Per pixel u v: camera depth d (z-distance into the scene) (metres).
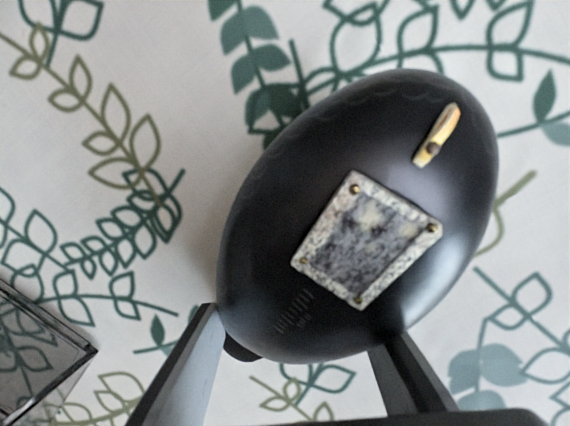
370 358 0.097
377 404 0.137
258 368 0.140
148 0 0.109
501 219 0.112
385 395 0.082
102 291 0.140
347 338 0.073
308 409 0.142
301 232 0.060
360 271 0.059
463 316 0.123
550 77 0.100
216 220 0.125
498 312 0.121
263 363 0.139
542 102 0.102
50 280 0.142
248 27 0.107
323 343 0.076
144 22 0.111
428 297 0.063
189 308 0.136
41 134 0.125
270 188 0.060
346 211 0.053
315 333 0.074
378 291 0.059
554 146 0.105
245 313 0.079
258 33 0.107
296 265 0.061
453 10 0.099
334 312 0.068
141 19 0.111
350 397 0.138
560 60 0.099
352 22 0.103
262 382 0.141
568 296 0.116
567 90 0.101
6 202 0.135
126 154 0.123
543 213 0.110
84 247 0.135
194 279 0.133
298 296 0.069
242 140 0.117
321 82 0.109
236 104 0.114
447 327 0.125
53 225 0.135
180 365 0.075
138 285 0.137
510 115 0.104
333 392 0.138
